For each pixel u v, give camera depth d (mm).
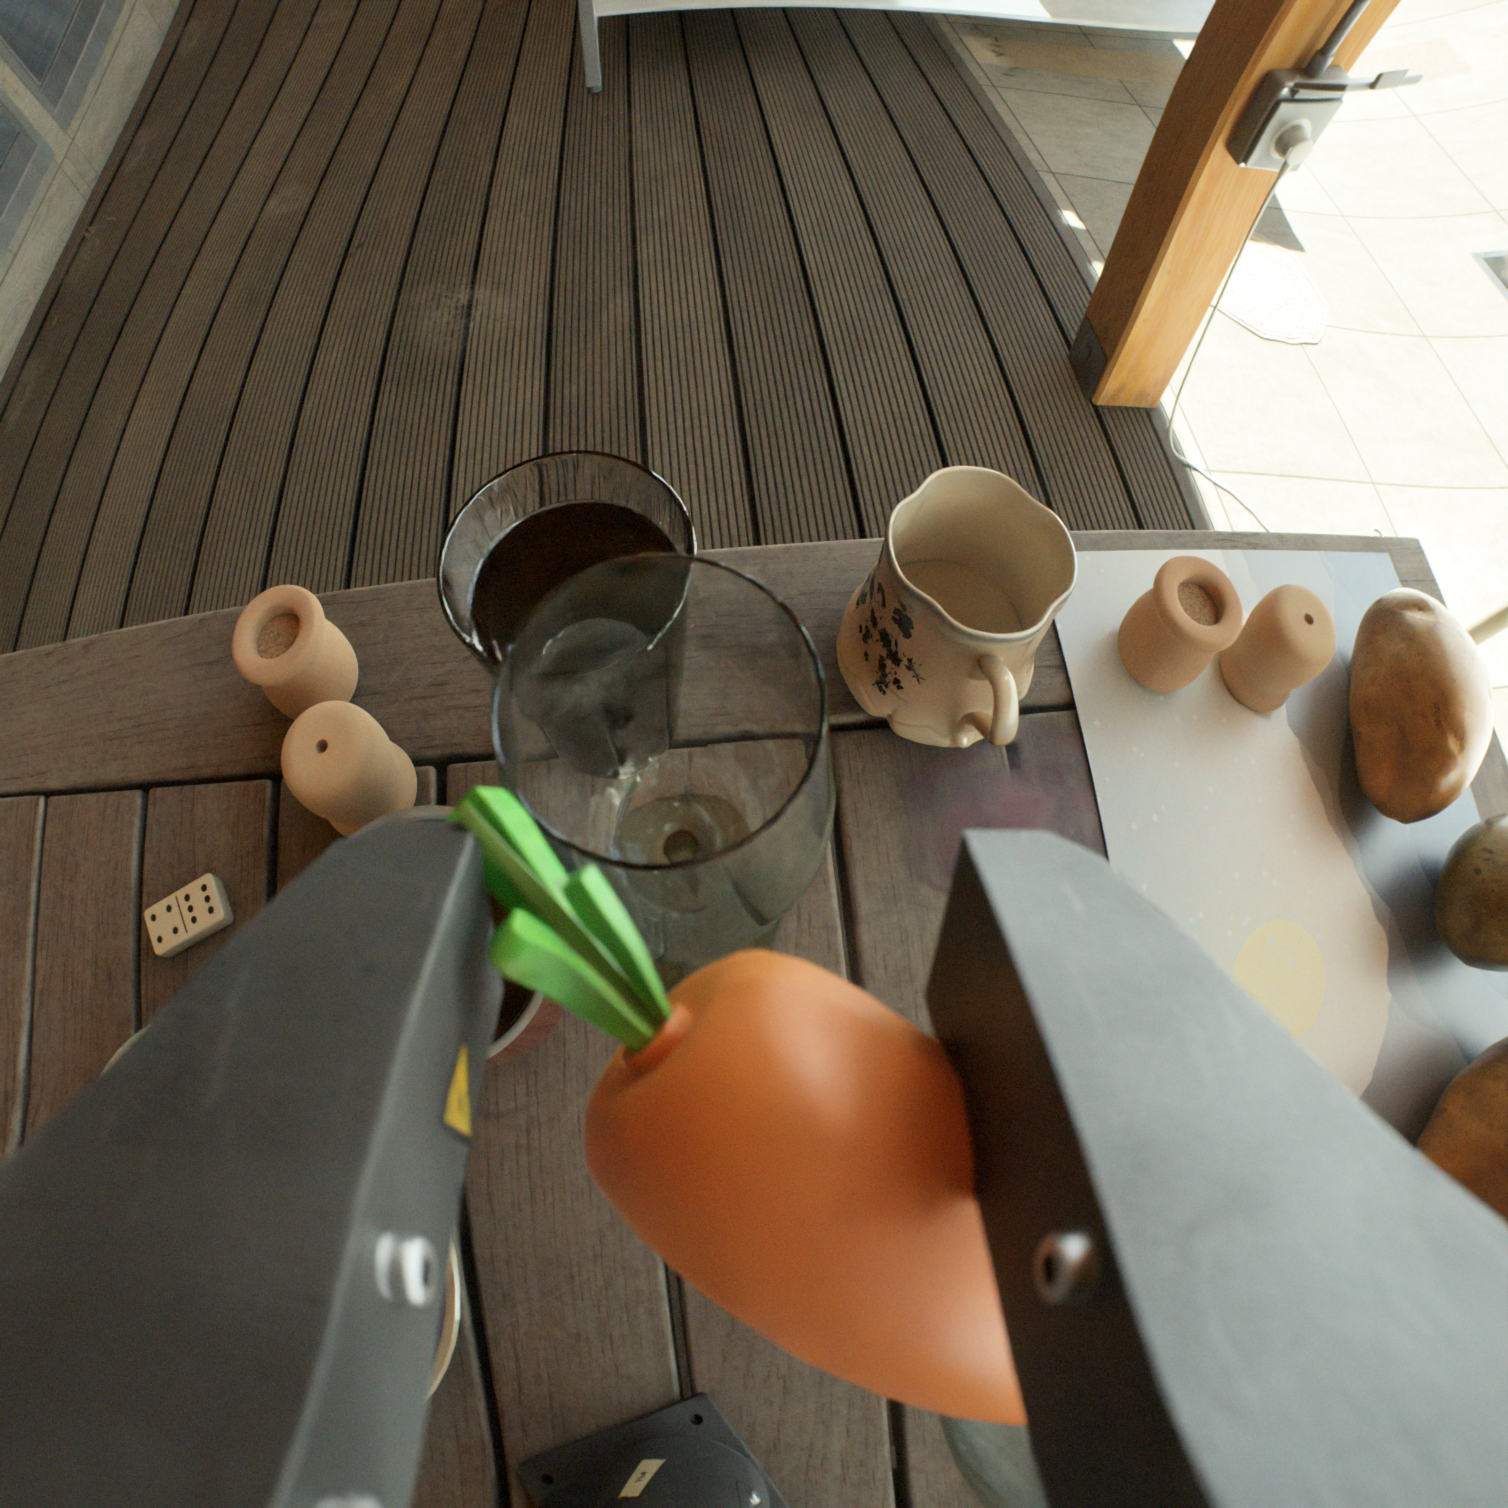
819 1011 86
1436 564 1294
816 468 1333
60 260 1679
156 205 1741
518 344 1439
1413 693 311
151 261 1642
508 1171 311
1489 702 301
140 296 1593
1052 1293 52
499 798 100
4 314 1519
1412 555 413
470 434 1366
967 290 1491
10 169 1553
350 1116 58
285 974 70
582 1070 326
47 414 1465
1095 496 1321
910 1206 77
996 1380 79
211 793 366
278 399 1418
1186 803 359
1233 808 358
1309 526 1312
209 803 364
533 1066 326
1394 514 1333
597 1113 88
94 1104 53
